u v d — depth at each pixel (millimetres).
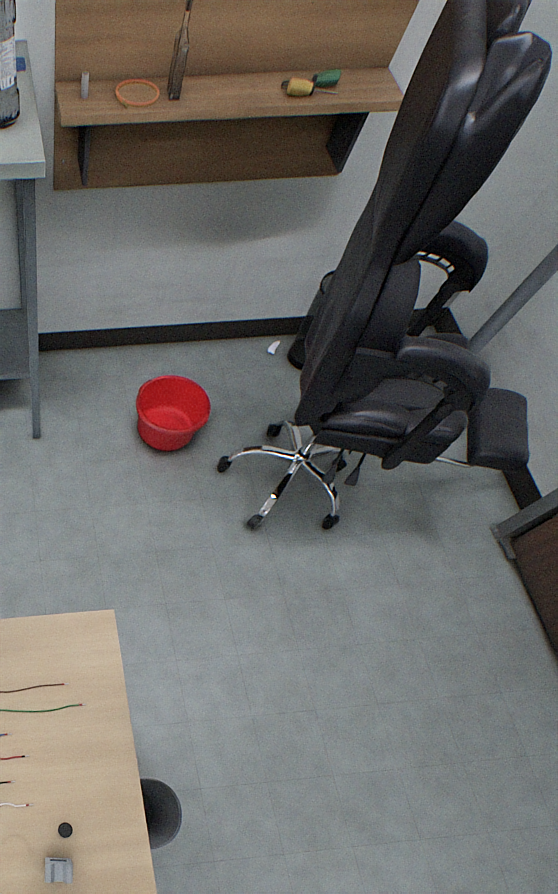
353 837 1434
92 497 1801
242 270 1788
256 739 1523
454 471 1850
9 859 599
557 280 1612
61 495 1803
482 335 1613
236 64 1263
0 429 1896
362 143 1459
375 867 1409
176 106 1232
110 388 1965
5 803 616
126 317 1921
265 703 1560
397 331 1073
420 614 1662
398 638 1634
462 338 1325
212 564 1716
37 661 679
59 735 647
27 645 687
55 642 688
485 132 771
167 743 1517
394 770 1496
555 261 1387
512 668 1603
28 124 1086
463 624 1651
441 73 780
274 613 1659
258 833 1436
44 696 664
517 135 1477
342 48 1254
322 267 1805
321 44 1243
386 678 1589
